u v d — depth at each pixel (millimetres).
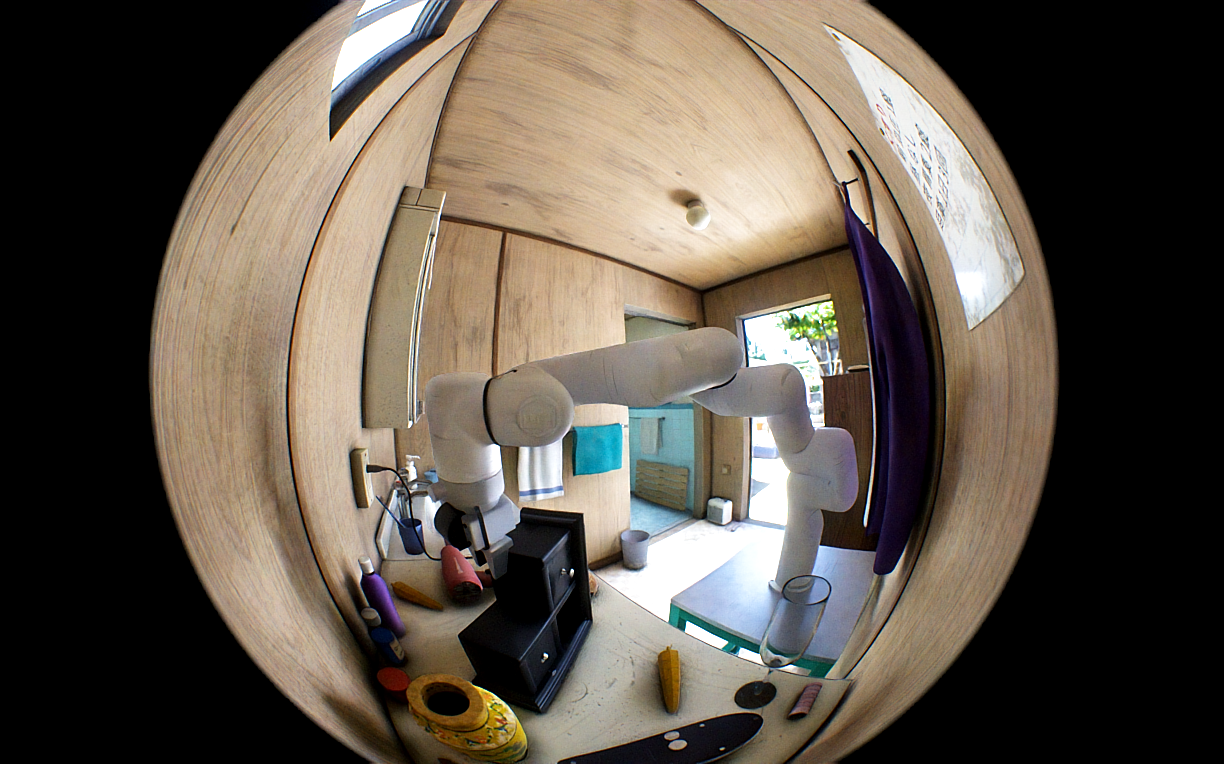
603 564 1653
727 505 2136
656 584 1395
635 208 1398
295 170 77
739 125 739
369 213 362
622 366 340
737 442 2263
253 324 89
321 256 212
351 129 138
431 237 774
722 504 2153
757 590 456
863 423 807
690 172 1082
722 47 375
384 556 442
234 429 58
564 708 159
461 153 862
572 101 689
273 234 87
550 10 257
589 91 645
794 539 437
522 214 1396
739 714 90
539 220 1473
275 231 89
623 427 1787
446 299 1286
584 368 369
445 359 1265
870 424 779
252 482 70
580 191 1244
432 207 643
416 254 617
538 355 1574
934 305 150
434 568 473
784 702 92
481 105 634
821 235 1409
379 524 526
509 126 774
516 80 553
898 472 215
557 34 372
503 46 384
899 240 229
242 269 55
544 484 1402
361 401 514
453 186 1062
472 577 397
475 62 422
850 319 1482
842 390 901
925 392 201
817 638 227
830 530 842
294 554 99
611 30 366
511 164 998
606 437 1656
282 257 117
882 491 278
